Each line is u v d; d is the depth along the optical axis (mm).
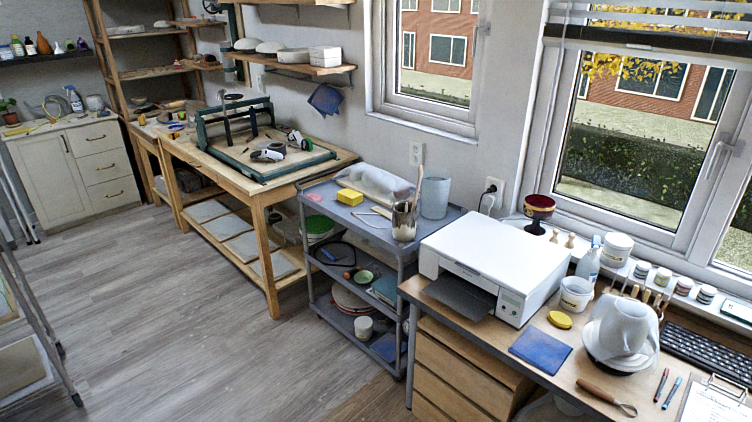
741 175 1189
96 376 2025
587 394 1102
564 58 1481
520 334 1303
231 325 2358
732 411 1026
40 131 2919
